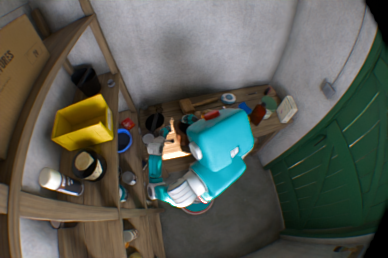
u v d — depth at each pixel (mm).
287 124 892
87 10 475
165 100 1168
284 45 736
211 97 1120
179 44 763
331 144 512
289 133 954
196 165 456
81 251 356
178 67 908
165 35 706
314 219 584
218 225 1267
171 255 1176
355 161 280
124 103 1128
